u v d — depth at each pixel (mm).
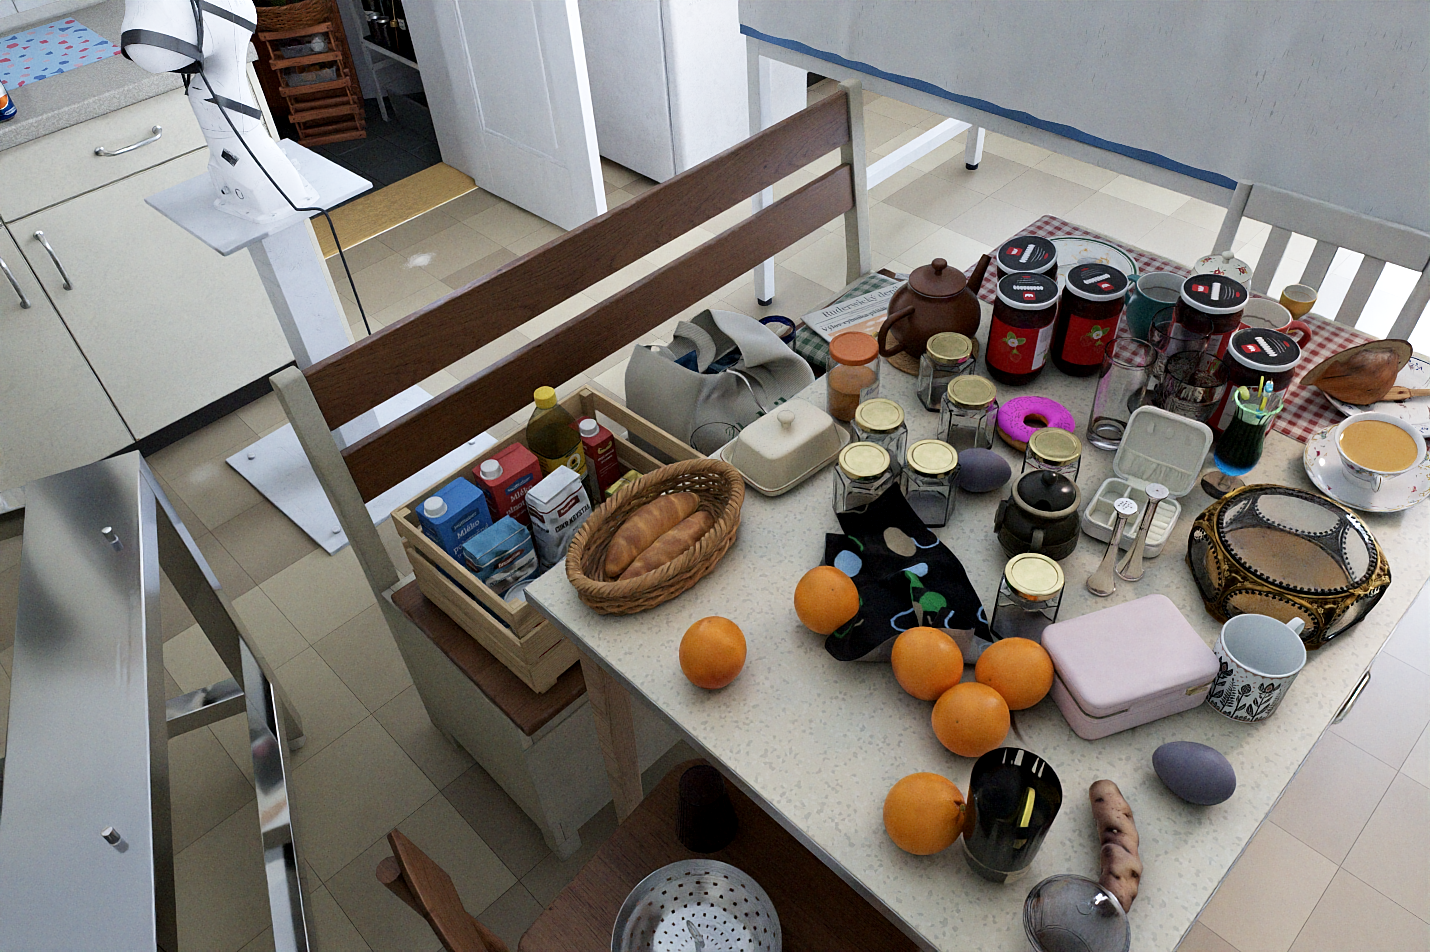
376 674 2163
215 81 1955
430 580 1612
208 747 2059
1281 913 1706
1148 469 1330
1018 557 1166
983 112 2143
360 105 4182
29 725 1201
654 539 1319
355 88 4039
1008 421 1426
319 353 2374
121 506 1459
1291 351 1317
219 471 2650
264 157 2038
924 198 3414
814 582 1180
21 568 1384
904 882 1008
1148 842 1022
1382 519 1303
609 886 1332
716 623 1145
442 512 1541
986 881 1004
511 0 2919
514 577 1569
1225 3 1685
